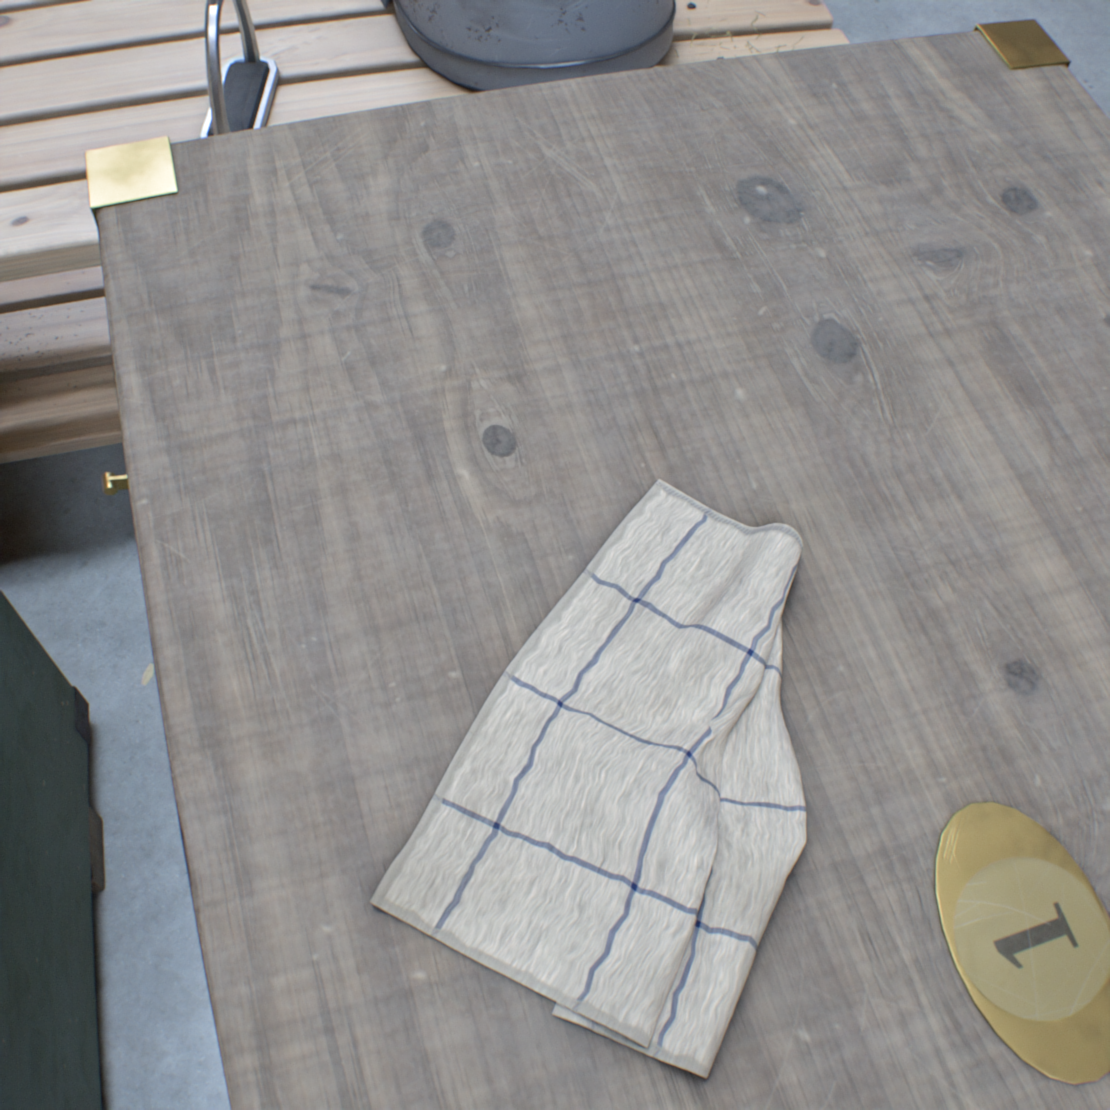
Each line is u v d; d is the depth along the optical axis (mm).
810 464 469
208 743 396
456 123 565
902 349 504
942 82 605
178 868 1003
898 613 436
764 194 550
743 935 358
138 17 907
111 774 1043
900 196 555
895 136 578
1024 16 1726
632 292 513
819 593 439
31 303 1122
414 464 460
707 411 481
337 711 405
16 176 808
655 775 378
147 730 1067
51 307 1113
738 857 369
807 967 367
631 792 375
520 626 426
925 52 618
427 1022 353
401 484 455
